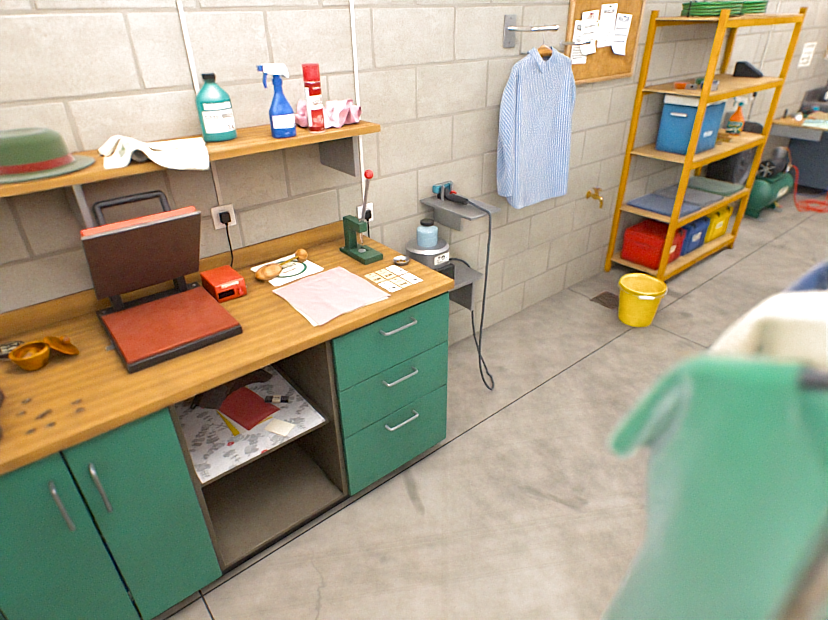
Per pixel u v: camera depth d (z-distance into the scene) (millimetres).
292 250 2223
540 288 3603
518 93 2480
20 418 1343
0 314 1648
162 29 1645
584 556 1972
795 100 5264
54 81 1526
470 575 1913
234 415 1949
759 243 4496
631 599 881
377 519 2128
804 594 401
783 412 598
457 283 2574
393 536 2059
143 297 1838
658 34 3341
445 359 2163
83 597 1507
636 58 3289
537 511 2151
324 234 2294
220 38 1758
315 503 2069
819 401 605
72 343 1644
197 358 1564
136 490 1483
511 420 2624
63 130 1584
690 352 3111
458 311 3131
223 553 1884
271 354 1580
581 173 3389
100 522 1449
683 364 673
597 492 2230
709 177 4405
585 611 1794
